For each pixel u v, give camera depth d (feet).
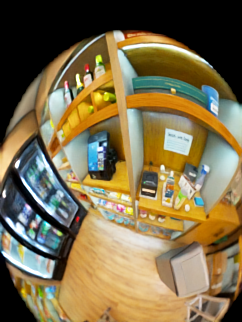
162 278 2.020
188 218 1.198
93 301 1.771
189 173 1.512
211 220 1.013
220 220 0.804
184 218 1.253
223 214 0.787
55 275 1.622
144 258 3.137
